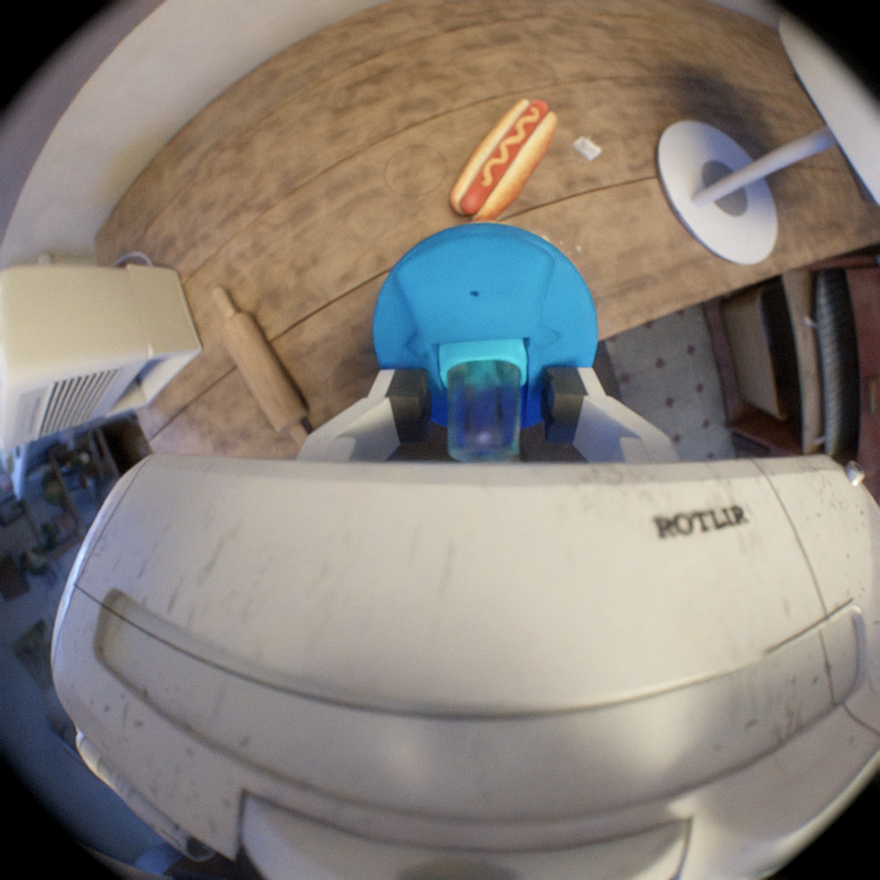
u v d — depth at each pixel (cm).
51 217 16.6
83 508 133.0
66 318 14.4
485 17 17.0
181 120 22.2
